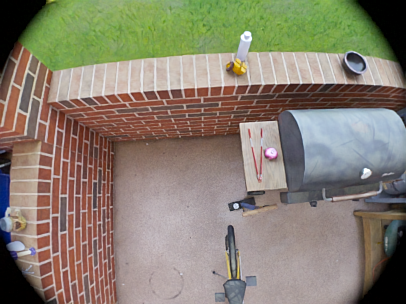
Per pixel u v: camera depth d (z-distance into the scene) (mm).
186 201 1683
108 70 970
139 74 962
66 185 1074
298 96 1089
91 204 1327
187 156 1765
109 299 1384
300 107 1257
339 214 1642
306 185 792
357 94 1072
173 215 1660
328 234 1608
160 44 2139
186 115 1284
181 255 1591
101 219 1450
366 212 1486
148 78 956
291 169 872
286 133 901
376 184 940
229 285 1001
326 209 1654
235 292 987
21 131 768
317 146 751
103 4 2405
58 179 1009
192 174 1731
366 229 1466
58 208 985
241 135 981
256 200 1679
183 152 1773
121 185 1716
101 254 1378
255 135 980
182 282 1545
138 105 1086
